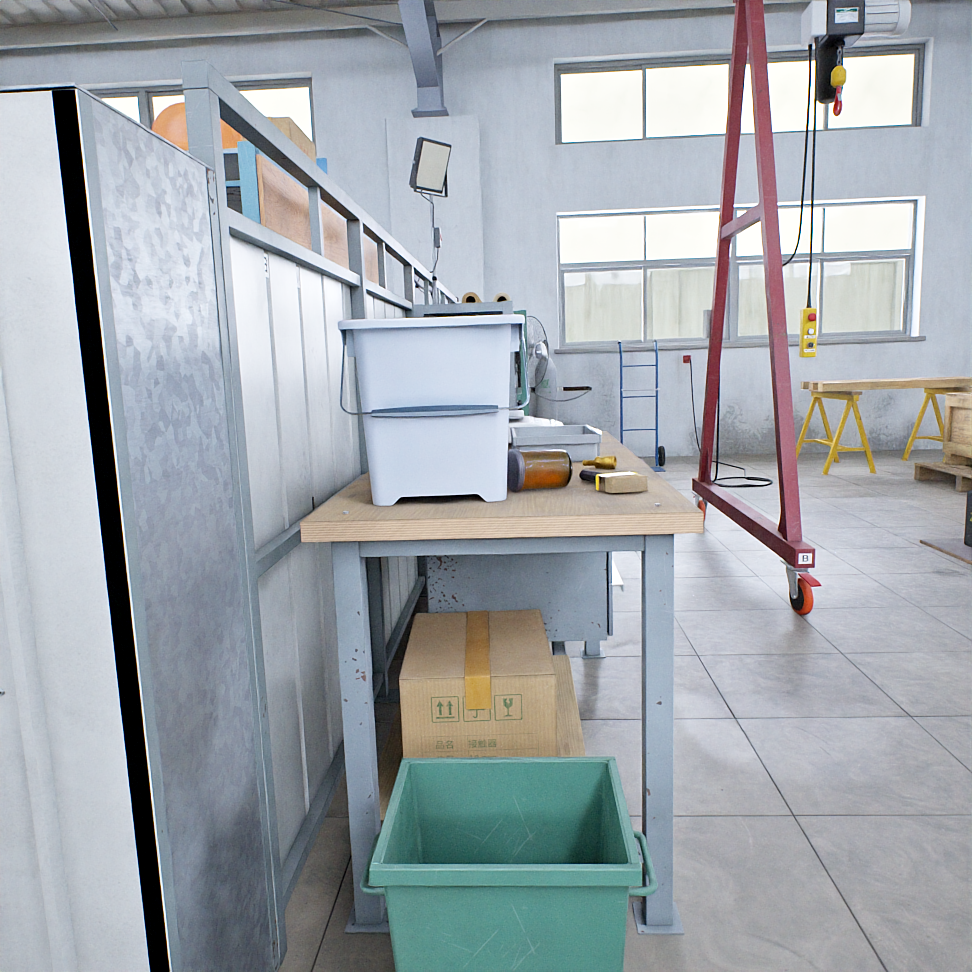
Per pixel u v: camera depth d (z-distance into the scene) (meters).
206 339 1.166
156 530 0.992
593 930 1.066
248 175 1.874
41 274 0.866
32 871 0.984
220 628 1.190
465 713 1.516
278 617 1.586
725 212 4.133
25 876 0.986
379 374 1.413
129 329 0.936
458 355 1.409
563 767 1.316
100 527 0.909
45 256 0.863
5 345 0.881
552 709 1.516
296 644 1.710
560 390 8.202
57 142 0.843
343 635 1.421
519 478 1.538
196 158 1.142
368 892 1.139
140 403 0.959
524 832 1.331
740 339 8.219
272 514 1.565
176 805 1.027
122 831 0.969
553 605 2.332
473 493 1.471
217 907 1.151
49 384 0.885
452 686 1.508
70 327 0.874
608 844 1.263
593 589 2.318
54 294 0.869
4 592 0.912
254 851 1.310
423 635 1.743
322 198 2.003
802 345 3.837
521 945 1.077
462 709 1.515
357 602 1.410
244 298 1.438
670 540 1.364
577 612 2.331
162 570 1.005
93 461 0.897
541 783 1.321
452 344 1.404
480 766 1.324
